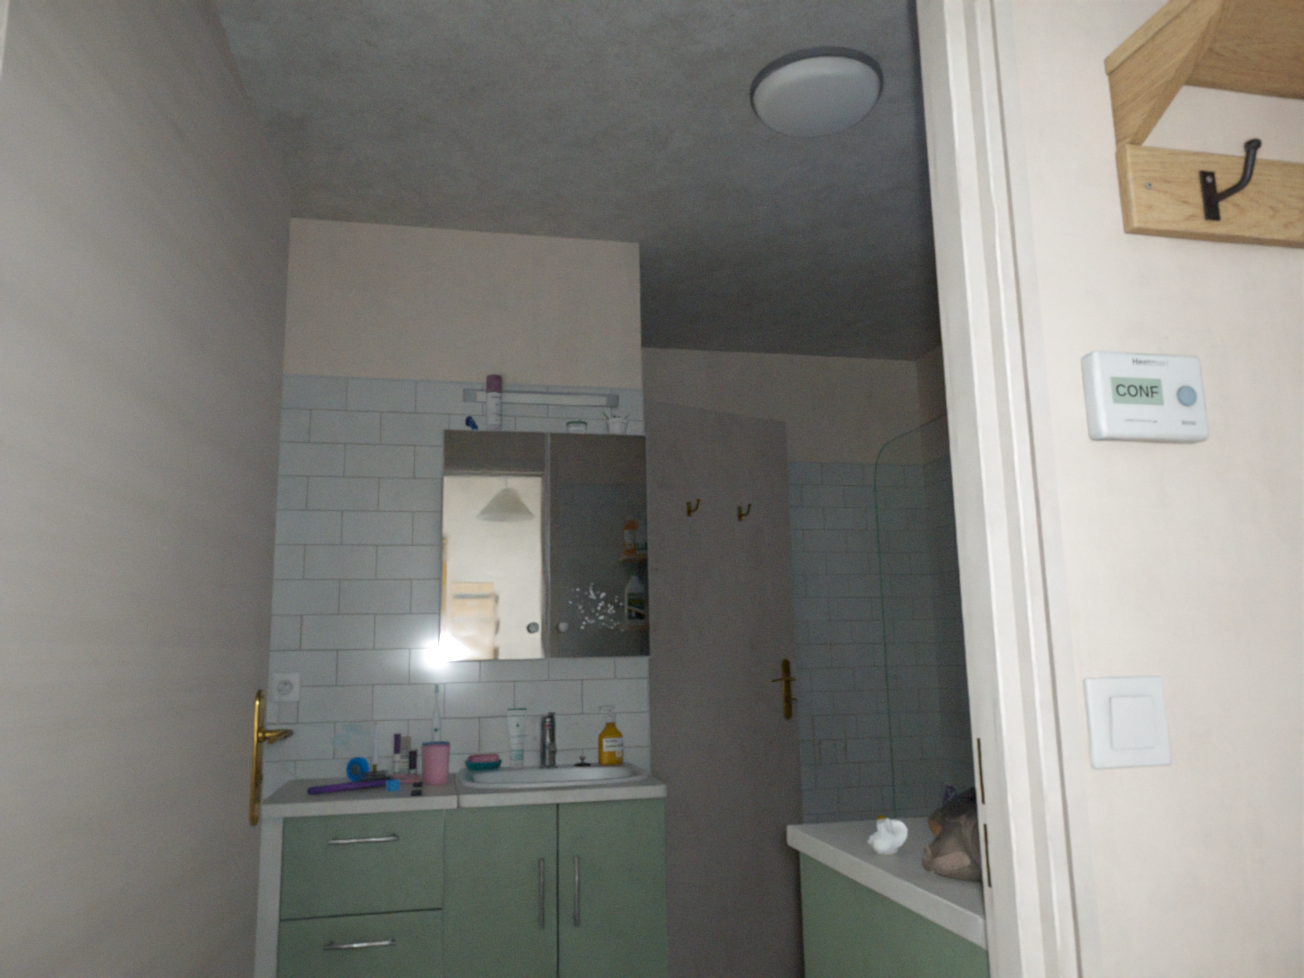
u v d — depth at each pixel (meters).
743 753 3.357
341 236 2.926
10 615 0.849
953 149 0.927
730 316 3.828
